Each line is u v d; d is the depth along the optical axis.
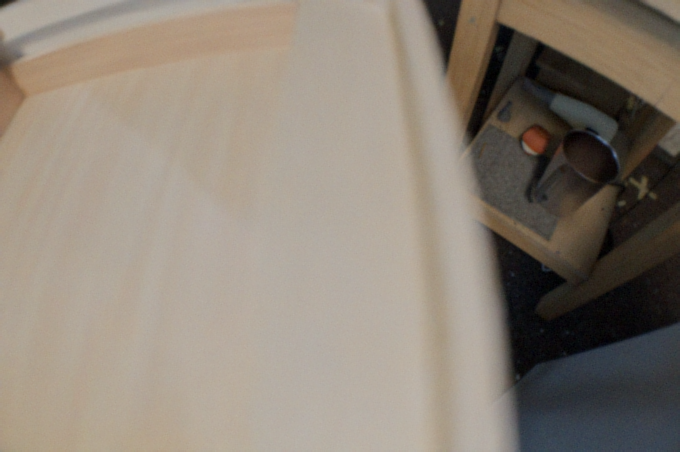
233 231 0.280
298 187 0.160
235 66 0.381
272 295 0.138
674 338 0.348
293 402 0.119
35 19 0.297
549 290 0.968
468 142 1.237
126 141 0.338
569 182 0.632
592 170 0.685
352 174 0.162
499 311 0.953
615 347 0.496
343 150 0.169
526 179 0.793
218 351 0.237
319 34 0.217
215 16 0.343
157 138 0.336
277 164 0.167
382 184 0.159
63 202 0.308
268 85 0.360
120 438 0.207
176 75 0.384
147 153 0.327
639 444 0.240
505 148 0.840
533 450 0.402
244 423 0.213
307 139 0.173
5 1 2.383
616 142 0.847
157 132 0.340
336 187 0.159
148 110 0.358
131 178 0.314
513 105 0.917
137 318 0.250
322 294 0.137
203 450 0.205
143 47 0.370
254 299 0.253
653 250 0.494
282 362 0.126
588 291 0.704
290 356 0.127
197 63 0.391
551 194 0.701
